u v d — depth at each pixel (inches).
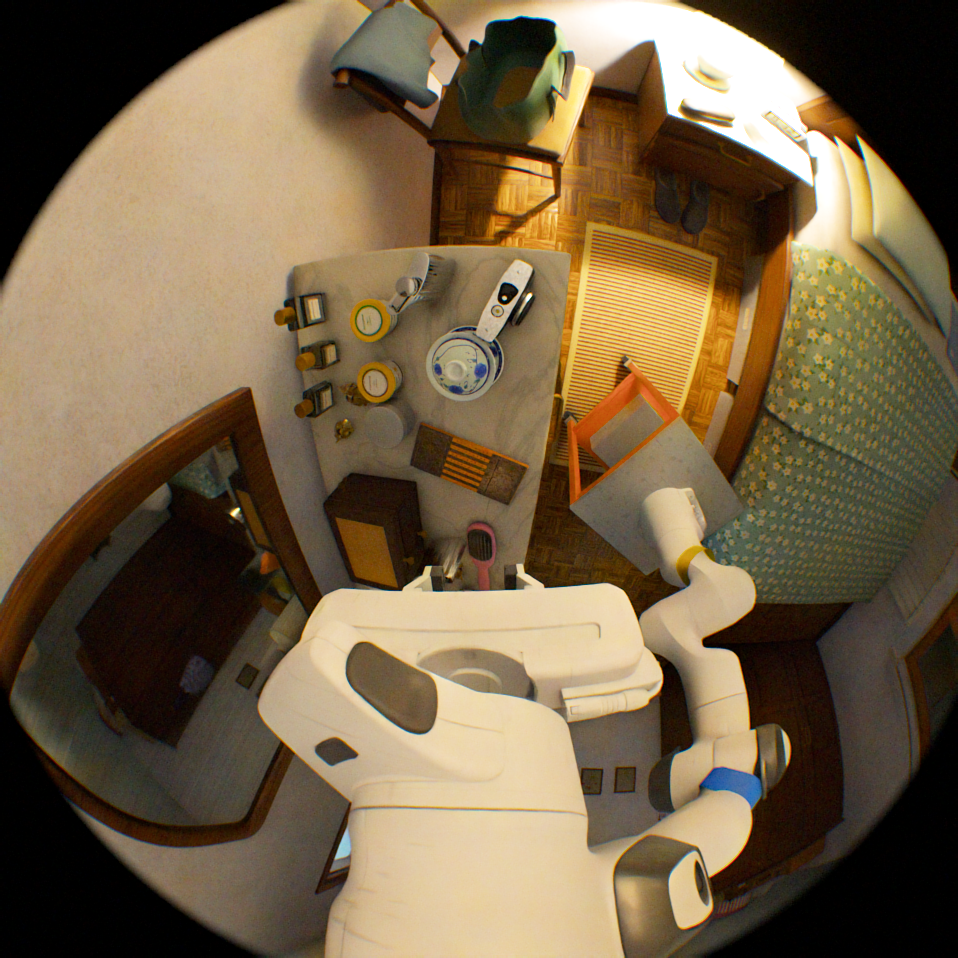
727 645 81.85
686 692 16.11
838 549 31.00
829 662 60.06
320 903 15.57
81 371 5.64
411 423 22.50
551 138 19.16
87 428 6.78
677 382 46.89
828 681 56.12
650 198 31.37
